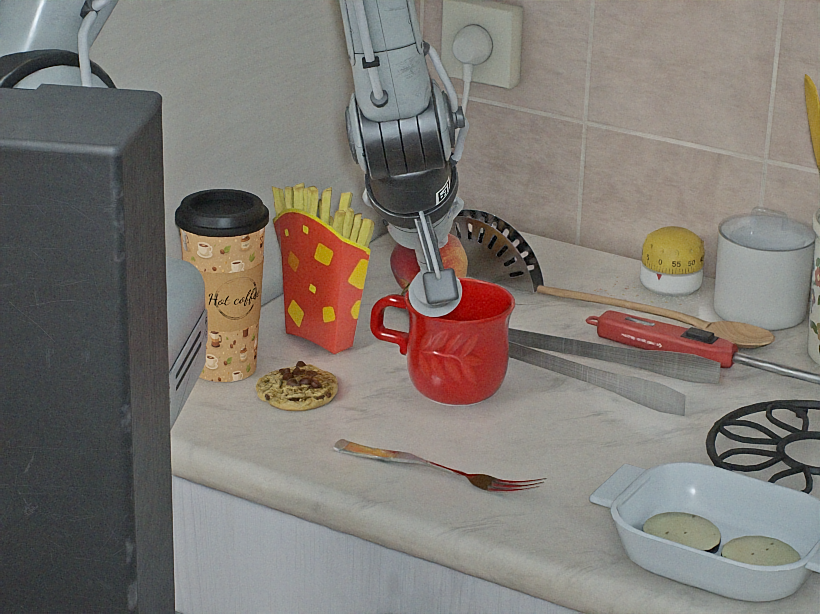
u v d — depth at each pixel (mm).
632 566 1532
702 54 1986
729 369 1853
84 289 1013
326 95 2012
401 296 1789
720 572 1477
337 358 1852
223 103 1858
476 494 1627
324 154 2035
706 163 2025
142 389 1064
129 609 1089
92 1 1171
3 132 993
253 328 1793
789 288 1915
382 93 1374
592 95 2066
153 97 1049
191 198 1768
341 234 1810
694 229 2058
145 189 1037
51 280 1014
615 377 1789
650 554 1506
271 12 1892
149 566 1111
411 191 1444
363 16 1344
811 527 1554
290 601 1720
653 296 2002
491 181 2167
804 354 1887
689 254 1983
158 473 1115
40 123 1007
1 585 1093
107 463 1053
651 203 2074
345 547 1666
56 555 1080
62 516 1070
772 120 1971
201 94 1825
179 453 1692
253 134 1914
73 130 999
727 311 1942
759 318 1925
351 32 1364
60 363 1032
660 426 1745
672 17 1989
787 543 1563
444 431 1726
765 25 1941
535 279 2019
